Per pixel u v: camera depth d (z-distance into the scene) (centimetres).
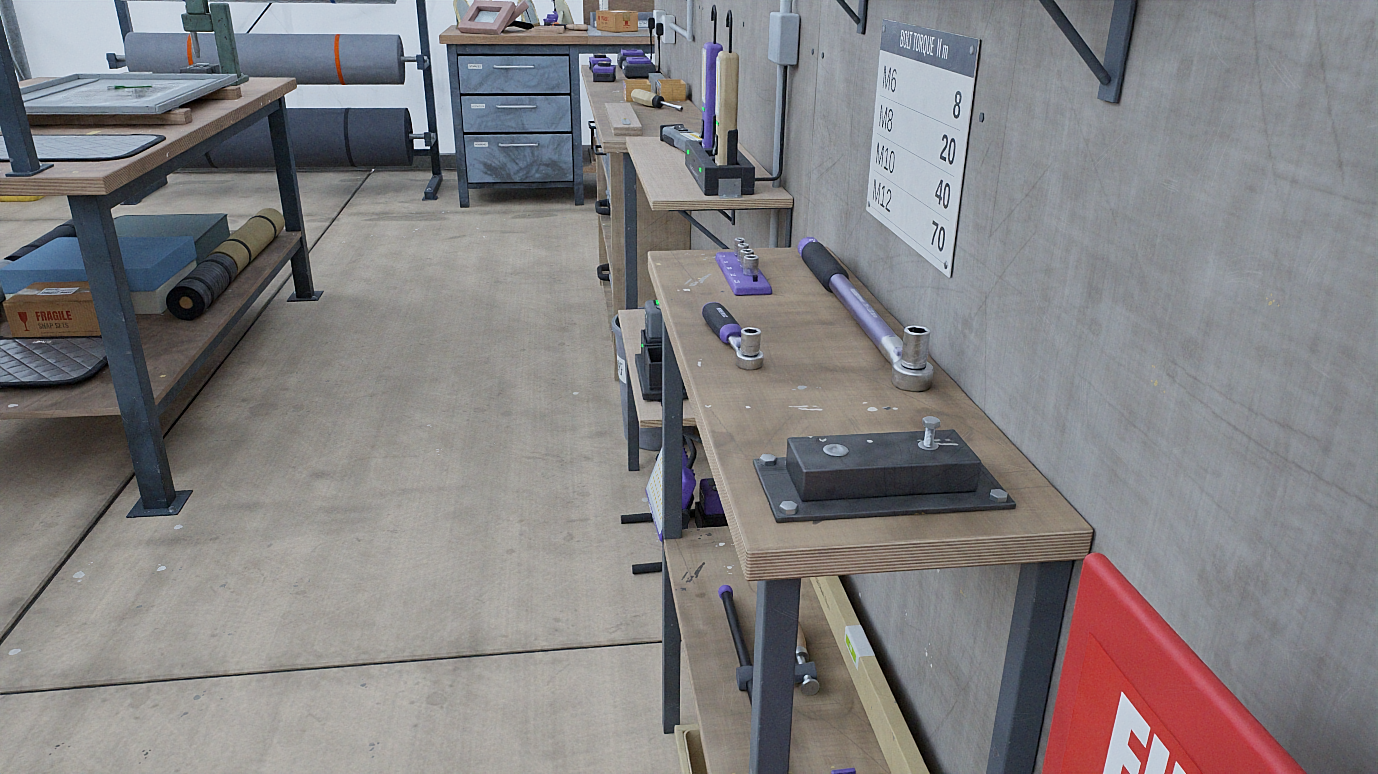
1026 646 85.1
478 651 202.4
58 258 303.3
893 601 129.5
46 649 202.0
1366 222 51.5
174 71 528.3
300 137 545.8
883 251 127.4
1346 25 52.3
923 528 78.2
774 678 83.0
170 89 309.0
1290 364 57.1
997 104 93.1
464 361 343.3
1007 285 92.5
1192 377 66.0
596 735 180.9
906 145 116.4
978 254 98.6
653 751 177.5
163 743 178.5
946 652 111.7
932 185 108.9
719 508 233.7
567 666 198.1
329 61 534.9
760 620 81.6
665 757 176.2
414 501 256.4
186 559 231.5
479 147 532.6
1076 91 79.0
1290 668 58.3
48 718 184.2
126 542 237.9
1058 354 83.5
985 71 95.4
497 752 176.9
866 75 131.5
